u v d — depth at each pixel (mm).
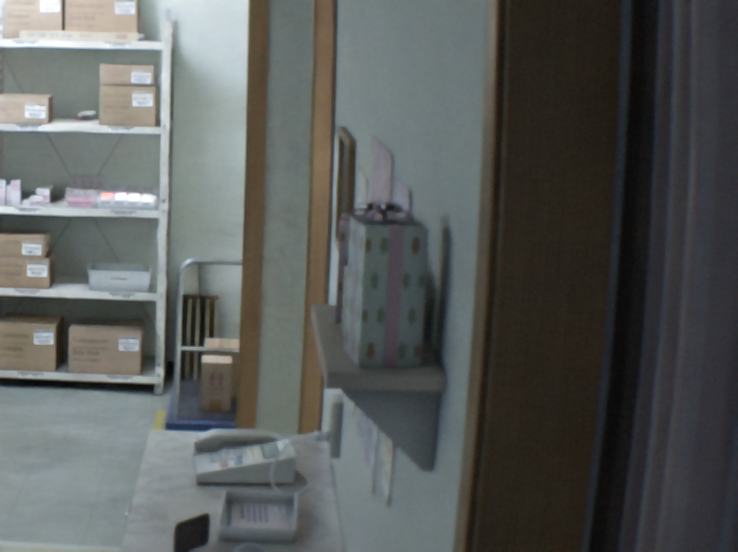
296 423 5115
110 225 7848
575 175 1240
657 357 1215
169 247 7804
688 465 1166
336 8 3587
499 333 1269
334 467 3200
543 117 1238
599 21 1219
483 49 1372
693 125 1135
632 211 1330
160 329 7416
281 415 5119
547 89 1234
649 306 1250
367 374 1574
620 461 1309
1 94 7545
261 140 4989
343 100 3345
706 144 1131
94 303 7917
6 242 7488
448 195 1603
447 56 1626
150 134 7751
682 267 1197
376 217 1648
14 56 7797
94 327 7529
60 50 7758
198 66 7666
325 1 4600
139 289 7442
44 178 7864
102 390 7556
